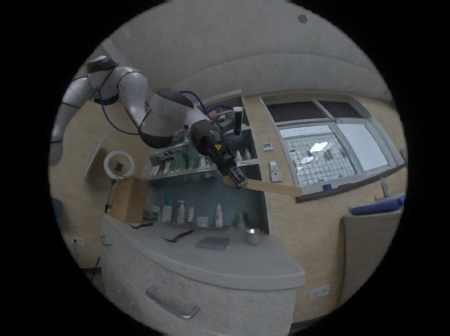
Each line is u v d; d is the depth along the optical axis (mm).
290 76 813
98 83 108
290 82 885
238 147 760
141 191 435
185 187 742
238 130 273
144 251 148
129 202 350
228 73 859
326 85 766
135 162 1175
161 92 160
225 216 561
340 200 395
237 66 783
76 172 367
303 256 349
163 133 219
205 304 84
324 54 477
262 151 712
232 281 95
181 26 372
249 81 946
